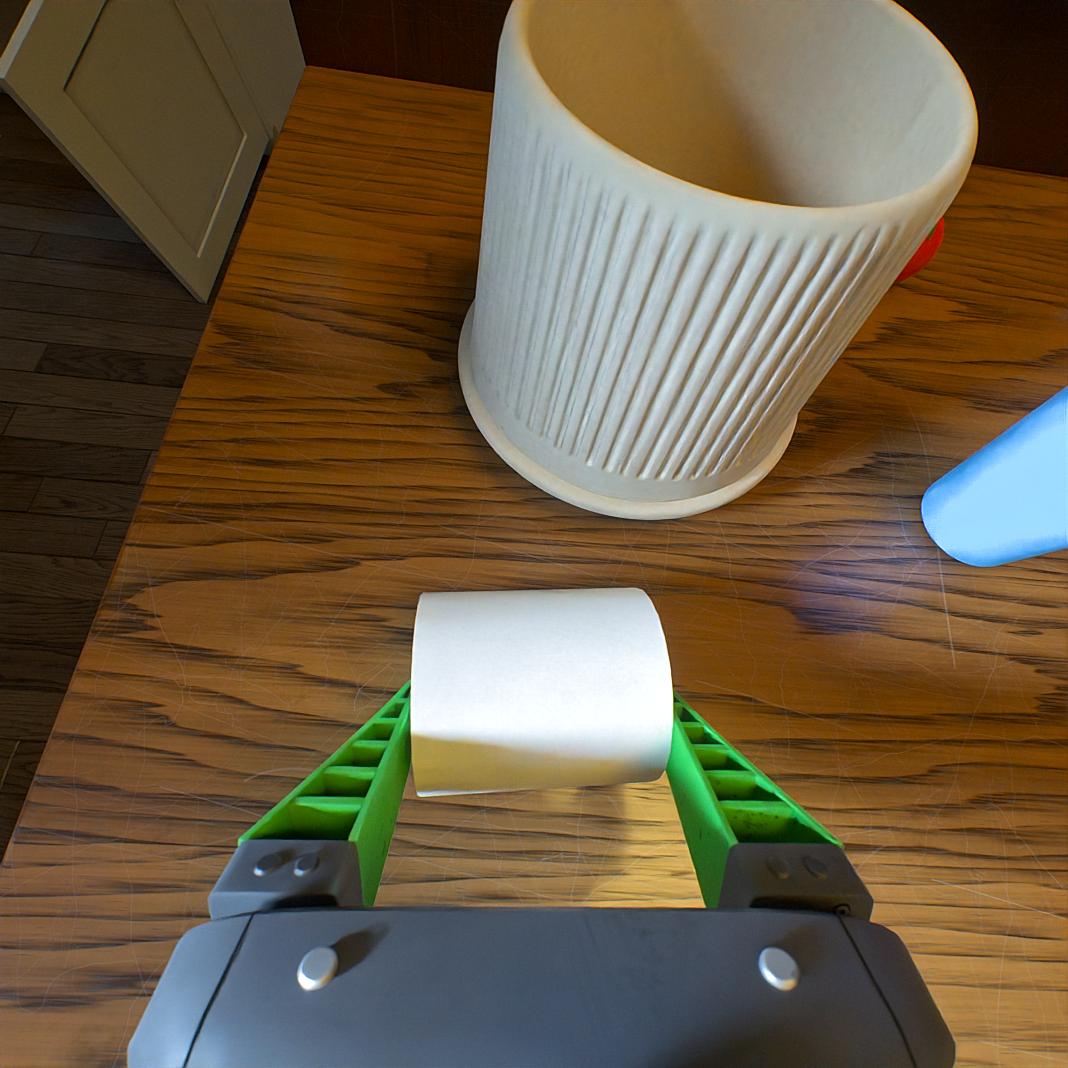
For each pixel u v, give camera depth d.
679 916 0.094
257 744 0.206
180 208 1.238
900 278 0.320
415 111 0.358
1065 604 0.265
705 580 0.250
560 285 0.159
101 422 1.228
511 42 0.139
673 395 0.173
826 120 0.197
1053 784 0.231
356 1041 0.076
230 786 0.199
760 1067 0.074
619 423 0.189
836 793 0.220
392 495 0.251
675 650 0.236
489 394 0.230
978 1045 0.192
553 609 0.175
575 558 0.248
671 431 0.188
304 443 0.256
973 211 0.378
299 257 0.300
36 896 0.182
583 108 0.208
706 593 0.248
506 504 0.255
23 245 1.394
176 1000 0.082
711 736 0.157
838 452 0.286
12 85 0.841
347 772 0.136
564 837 0.204
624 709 0.160
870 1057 0.077
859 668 0.242
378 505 0.248
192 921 0.183
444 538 0.245
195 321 1.359
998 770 0.231
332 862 0.110
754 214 0.123
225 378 0.265
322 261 0.300
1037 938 0.207
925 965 0.200
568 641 0.165
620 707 0.160
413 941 0.089
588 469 0.217
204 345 0.271
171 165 1.186
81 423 1.222
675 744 0.160
